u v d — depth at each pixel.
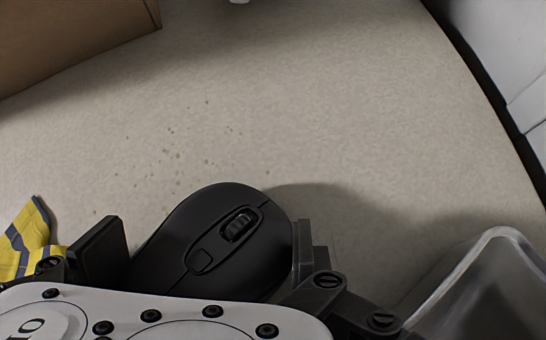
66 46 0.199
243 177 0.182
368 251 0.166
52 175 0.190
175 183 0.184
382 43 0.207
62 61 0.209
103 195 0.184
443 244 0.164
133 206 0.181
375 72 0.199
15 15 0.162
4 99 0.215
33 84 0.215
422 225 0.168
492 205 0.168
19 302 0.074
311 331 0.070
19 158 0.197
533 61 0.163
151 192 0.183
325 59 0.204
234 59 0.208
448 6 0.218
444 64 0.200
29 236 0.175
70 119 0.203
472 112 0.187
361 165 0.181
